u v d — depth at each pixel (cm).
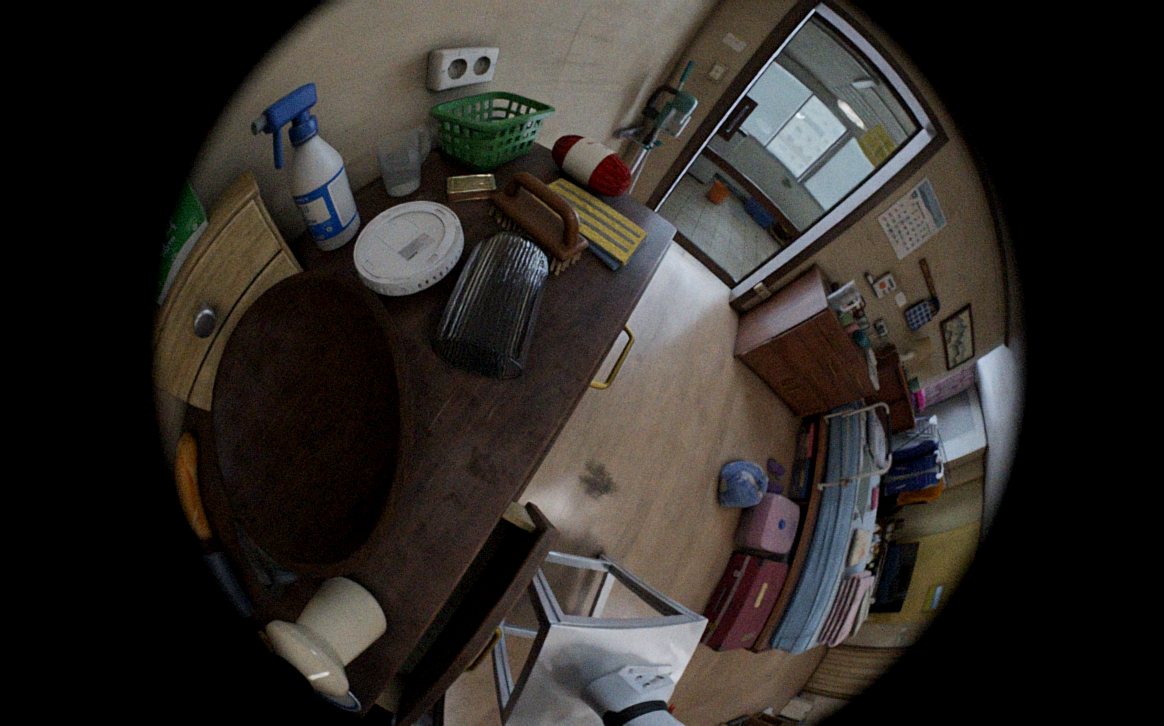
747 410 146.9
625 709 13.7
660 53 57.4
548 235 28.0
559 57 34.9
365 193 25.1
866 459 107.1
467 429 21.1
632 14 29.7
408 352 21.4
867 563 97.7
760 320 150.7
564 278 30.9
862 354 105.5
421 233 23.0
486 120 34.3
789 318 122.5
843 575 63.7
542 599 37.2
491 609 16.0
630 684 20.3
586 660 25.4
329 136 14.1
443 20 11.2
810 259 118.5
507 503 19.9
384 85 15.1
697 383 139.2
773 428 151.2
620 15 28.8
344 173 15.9
